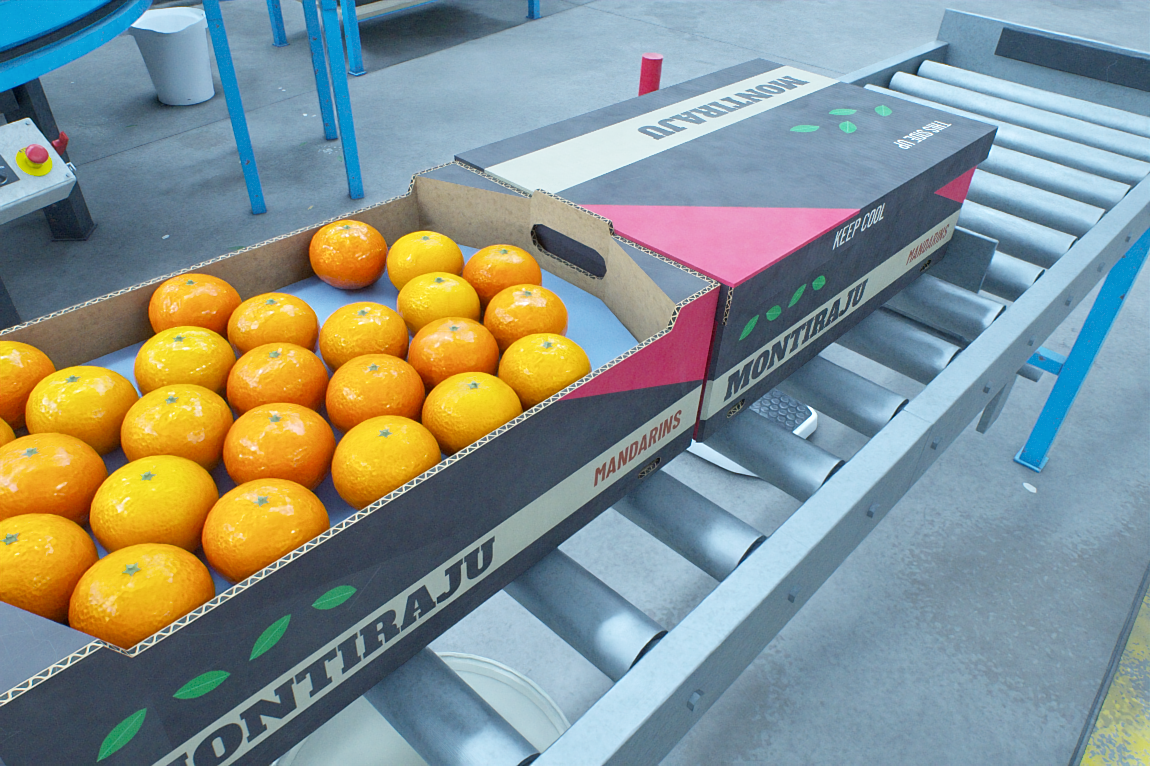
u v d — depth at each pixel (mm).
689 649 546
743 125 891
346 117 2454
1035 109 1516
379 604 489
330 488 517
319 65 2794
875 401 798
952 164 872
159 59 3037
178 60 3051
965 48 1790
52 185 1719
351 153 2522
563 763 480
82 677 355
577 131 850
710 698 597
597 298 712
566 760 482
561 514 605
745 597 583
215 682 417
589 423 576
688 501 672
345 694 505
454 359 558
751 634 601
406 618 517
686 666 536
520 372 552
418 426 497
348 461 474
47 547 408
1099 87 1654
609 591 599
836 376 823
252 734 456
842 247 748
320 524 445
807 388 834
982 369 822
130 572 394
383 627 503
